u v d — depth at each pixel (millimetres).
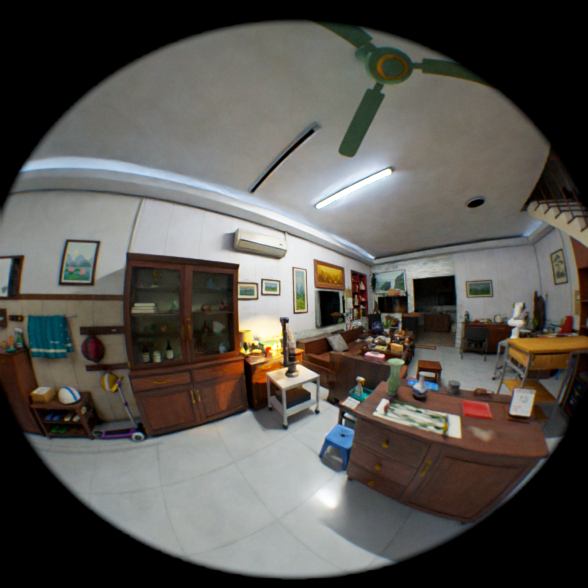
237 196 1792
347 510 406
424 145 817
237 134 877
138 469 483
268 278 2338
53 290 632
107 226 985
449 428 389
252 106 627
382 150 1008
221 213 1849
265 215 2040
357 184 1544
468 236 2395
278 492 578
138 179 968
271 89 496
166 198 1339
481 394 526
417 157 984
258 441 1084
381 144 940
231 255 1958
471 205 1403
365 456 584
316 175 1464
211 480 607
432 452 360
